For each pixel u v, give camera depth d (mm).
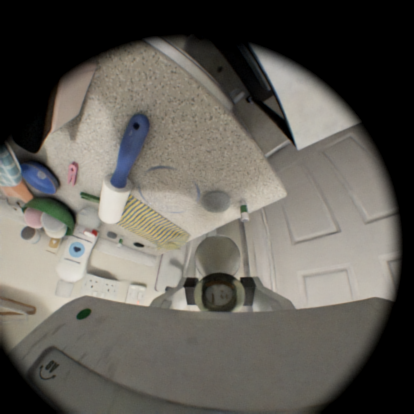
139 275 605
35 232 320
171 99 109
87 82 78
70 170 193
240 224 512
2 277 260
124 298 533
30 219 245
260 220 714
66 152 166
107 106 112
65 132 133
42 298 337
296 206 618
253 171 186
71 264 371
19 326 259
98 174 217
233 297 80
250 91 412
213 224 346
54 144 148
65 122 100
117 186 197
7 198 274
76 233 403
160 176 220
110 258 542
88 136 146
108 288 477
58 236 330
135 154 158
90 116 120
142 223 360
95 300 69
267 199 236
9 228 301
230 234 889
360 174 356
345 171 417
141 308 63
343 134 419
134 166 202
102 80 84
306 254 516
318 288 433
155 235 392
